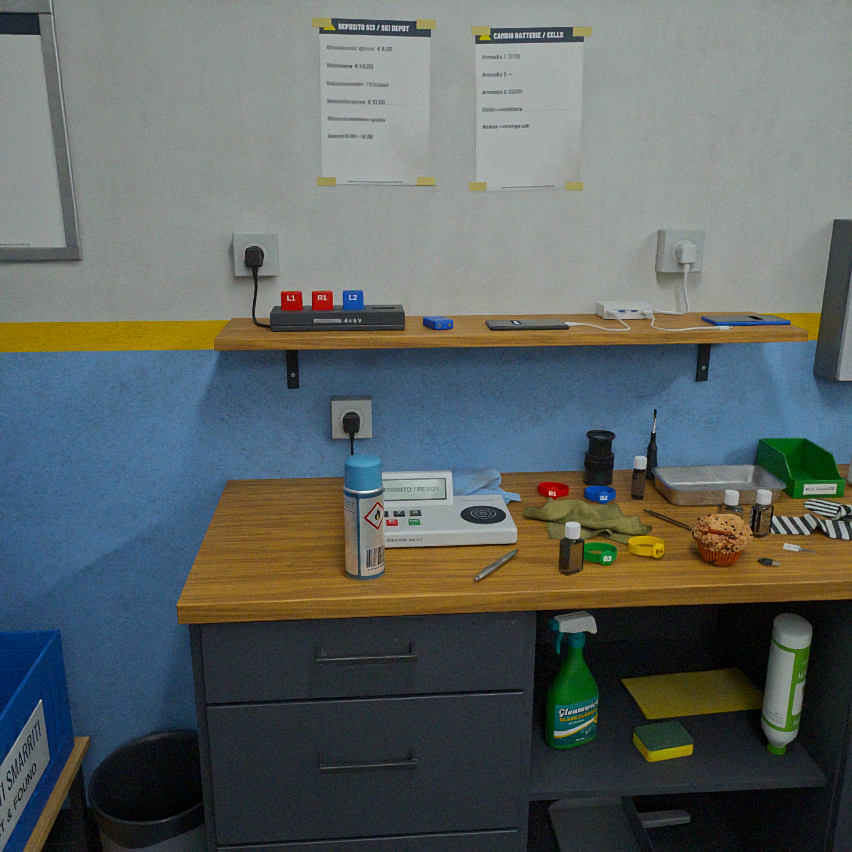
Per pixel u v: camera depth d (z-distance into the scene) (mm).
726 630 1942
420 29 1592
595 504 1676
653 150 1689
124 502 1810
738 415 1863
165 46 1568
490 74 1624
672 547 1484
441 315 1749
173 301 1699
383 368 1771
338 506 1665
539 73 1630
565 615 1559
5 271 1658
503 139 1659
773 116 1689
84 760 1979
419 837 1458
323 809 1426
